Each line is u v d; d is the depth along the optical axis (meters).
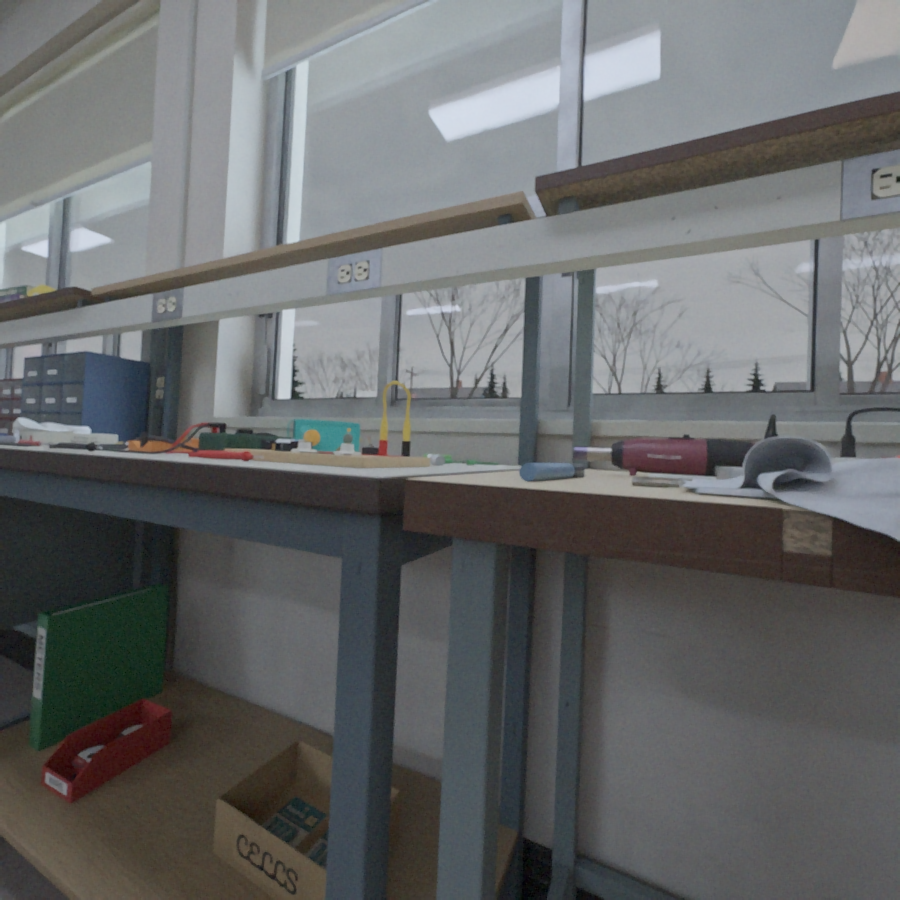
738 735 0.721
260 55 1.430
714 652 0.740
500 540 0.290
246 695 1.214
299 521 0.419
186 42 1.452
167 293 1.037
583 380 0.805
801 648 0.690
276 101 1.443
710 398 0.875
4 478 0.688
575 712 0.778
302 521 0.417
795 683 0.691
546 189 0.616
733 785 0.721
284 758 0.871
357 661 0.372
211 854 0.741
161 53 1.512
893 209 0.476
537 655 0.870
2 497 1.094
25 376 1.380
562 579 0.855
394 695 0.396
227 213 1.338
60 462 0.540
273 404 1.399
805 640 0.688
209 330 1.344
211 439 0.620
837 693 0.669
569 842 0.774
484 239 0.686
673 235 0.569
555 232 0.637
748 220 0.533
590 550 0.265
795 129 0.491
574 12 1.016
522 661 0.818
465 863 0.334
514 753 0.818
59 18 1.847
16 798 0.837
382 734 0.380
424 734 0.971
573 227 0.626
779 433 0.695
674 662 0.765
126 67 1.770
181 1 1.473
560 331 1.002
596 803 0.811
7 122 2.233
